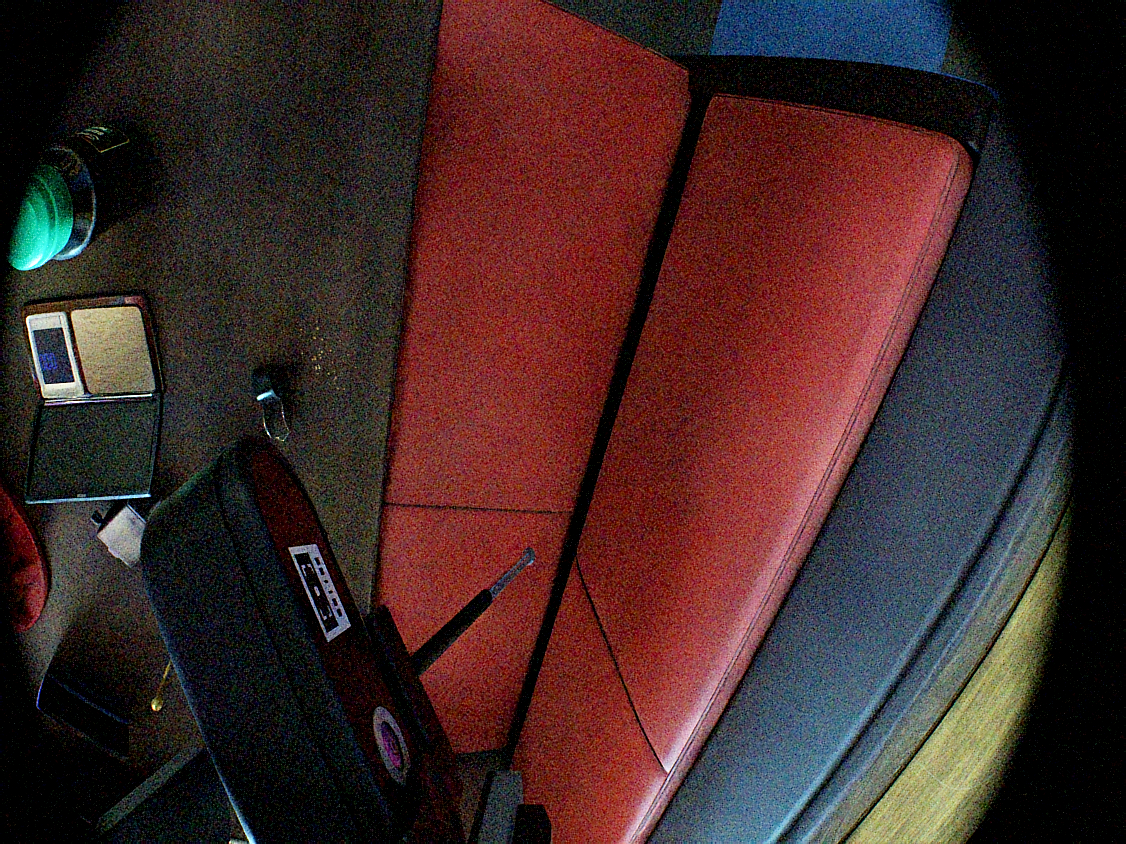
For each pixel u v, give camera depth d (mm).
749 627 526
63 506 417
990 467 327
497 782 91
